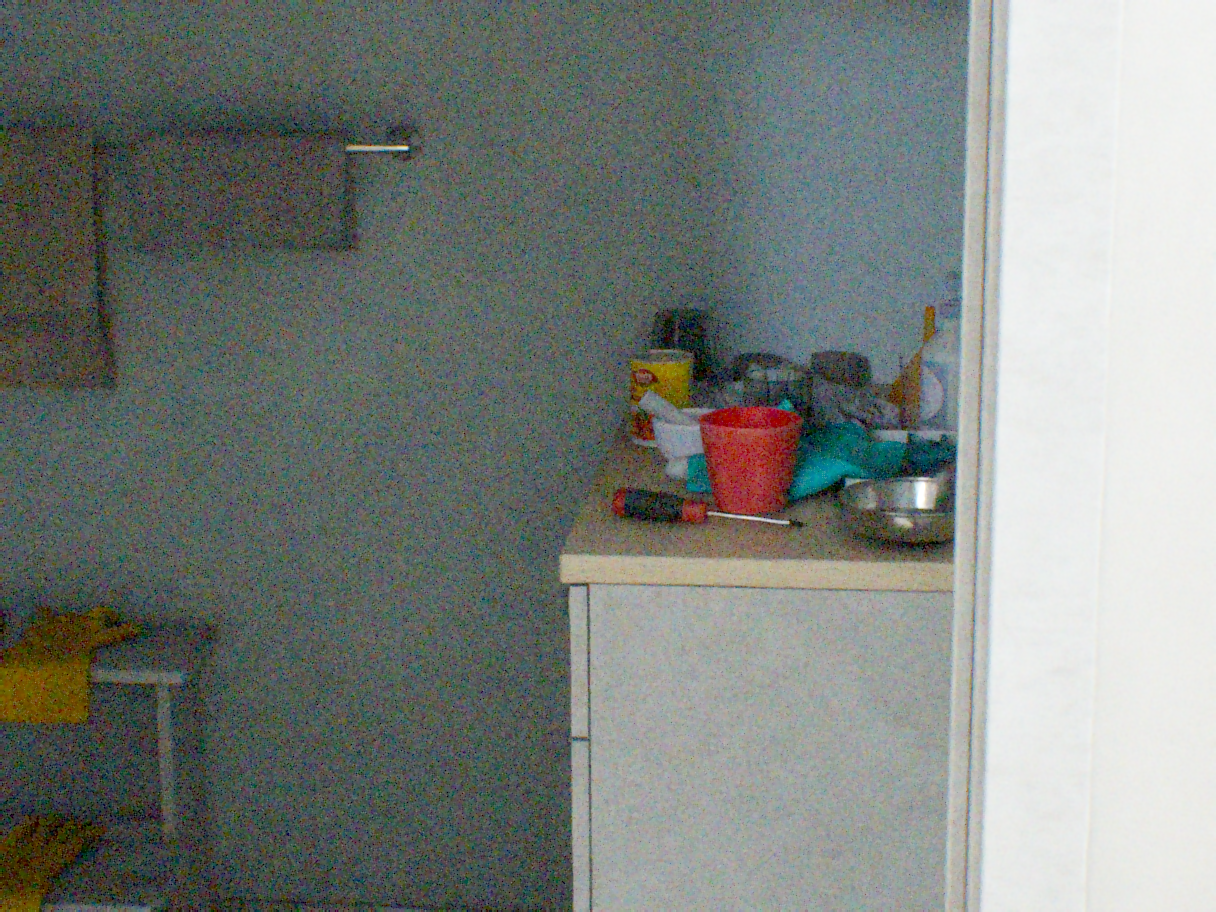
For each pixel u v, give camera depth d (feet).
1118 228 4.051
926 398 9.274
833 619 7.847
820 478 8.493
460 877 11.303
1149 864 4.305
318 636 11.099
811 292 10.485
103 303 10.629
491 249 10.592
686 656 7.930
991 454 4.163
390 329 10.725
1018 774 4.255
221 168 10.376
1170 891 4.313
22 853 10.583
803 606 7.848
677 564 7.860
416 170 10.546
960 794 4.444
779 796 8.009
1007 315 4.068
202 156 10.345
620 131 10.411
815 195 10.386
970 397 4.270
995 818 4.278
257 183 10.355
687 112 10.361
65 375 10.654
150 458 10.985
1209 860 4.292
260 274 10.730
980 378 4.262
